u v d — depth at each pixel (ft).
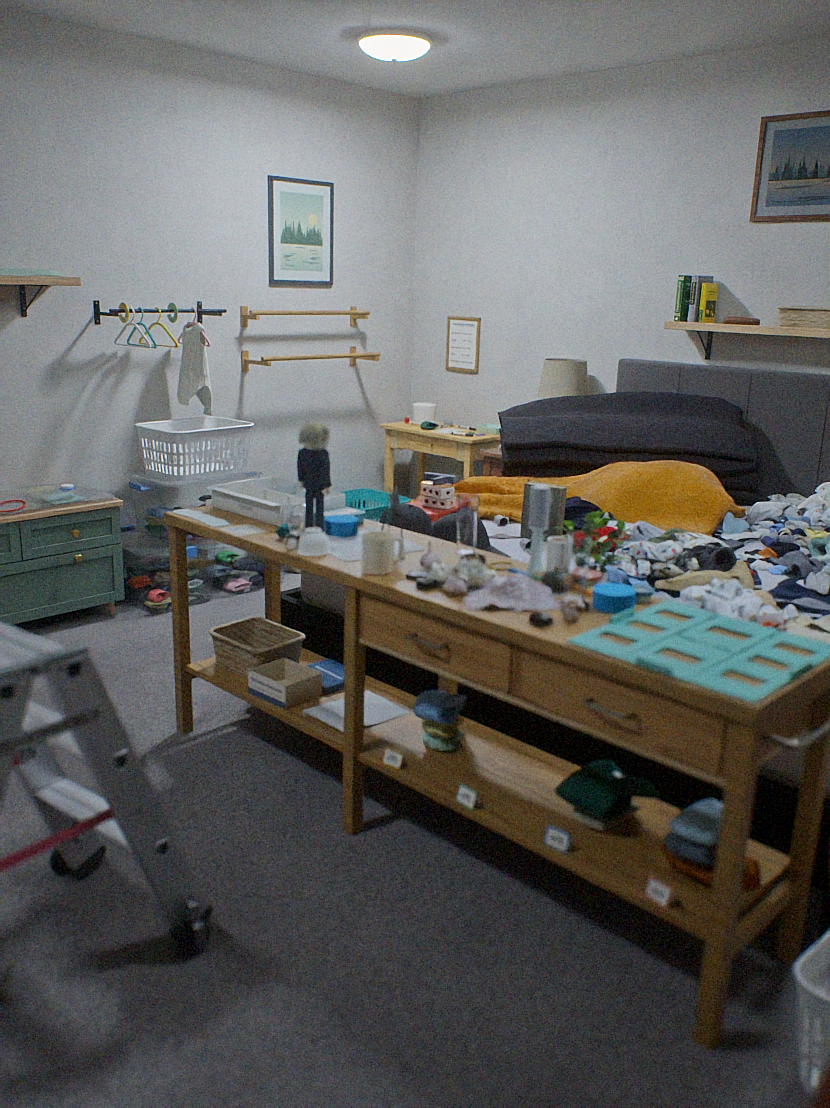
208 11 12.447
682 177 14.536
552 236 16.328
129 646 12.881
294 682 9.278
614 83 15.048
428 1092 5.907
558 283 16.406
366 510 17.111
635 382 15.309
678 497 11.703
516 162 16.579
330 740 8.691
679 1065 6.168
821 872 7.108
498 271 17.249
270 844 8.455
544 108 16.006
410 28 12.996
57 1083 5.896
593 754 8.409
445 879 8.028
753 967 7.084
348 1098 5.848
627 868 6.877
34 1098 5.784
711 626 6.885
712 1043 6.277
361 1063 6.112
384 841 8.550
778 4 11.451
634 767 8.126
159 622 13.807
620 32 12.896
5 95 12.788
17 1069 5.991
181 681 10.274
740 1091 5.980
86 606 13.518
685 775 7.787
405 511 10.596
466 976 6.908
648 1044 6.332
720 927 6.068
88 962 6.941
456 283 17.977
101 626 13.585
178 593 10.012
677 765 6.131
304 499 9.701
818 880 7.135
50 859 7.862
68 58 13.260
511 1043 6.308
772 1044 6.362
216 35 13.665
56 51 13.129
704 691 5.818
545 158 16.159
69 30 13.192
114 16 12.815
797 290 13.635
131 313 14.700
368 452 18.808
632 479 11.818
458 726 9.015
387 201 17.822
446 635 7.371
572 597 6.961
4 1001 6.547
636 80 14.784
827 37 12.793
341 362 17.847
